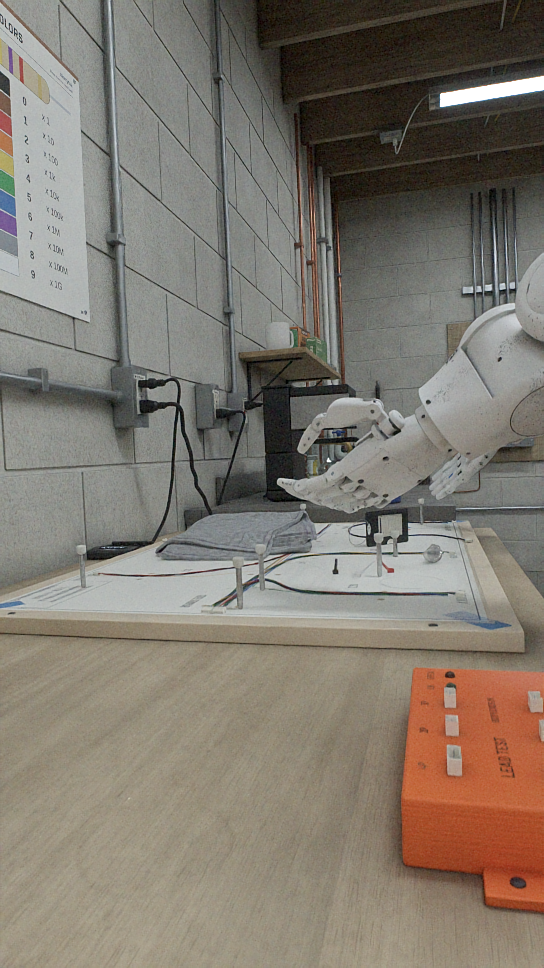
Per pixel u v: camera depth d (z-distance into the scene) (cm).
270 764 32.9
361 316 413.4
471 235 392.7
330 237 357.9
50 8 102.1
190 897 23.0
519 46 249.6
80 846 26.4
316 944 20.5
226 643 54.9
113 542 114.1
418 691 34.4
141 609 61.4
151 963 20.0
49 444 99.3
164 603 63.5
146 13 139.0
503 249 388.3
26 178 94.7
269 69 254.1
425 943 20.3
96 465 113.8
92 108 114.8
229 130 197.0
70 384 101.6
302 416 162.1
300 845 25.9
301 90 273.4
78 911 22.5
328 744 34.9
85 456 109.6
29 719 40.1
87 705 42.1
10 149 91.1
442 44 257.1
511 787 24.2
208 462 170.7
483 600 58.9
